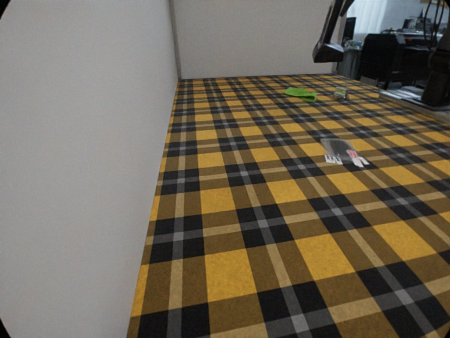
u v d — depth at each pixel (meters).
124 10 0.274
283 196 0.357
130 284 0.217
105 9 0.211
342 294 0.225
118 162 0.214
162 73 0.575
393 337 0.192
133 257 0.233
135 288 0.231
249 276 0.243
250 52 1.157
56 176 0.120
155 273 0.247
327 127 0.598
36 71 0.110
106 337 0.159
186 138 0.545
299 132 0.570
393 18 4.828
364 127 0.597
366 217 0.316
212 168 0.430
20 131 0.097
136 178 0.269
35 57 0.110
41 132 0.111
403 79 2.320
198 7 1.021
